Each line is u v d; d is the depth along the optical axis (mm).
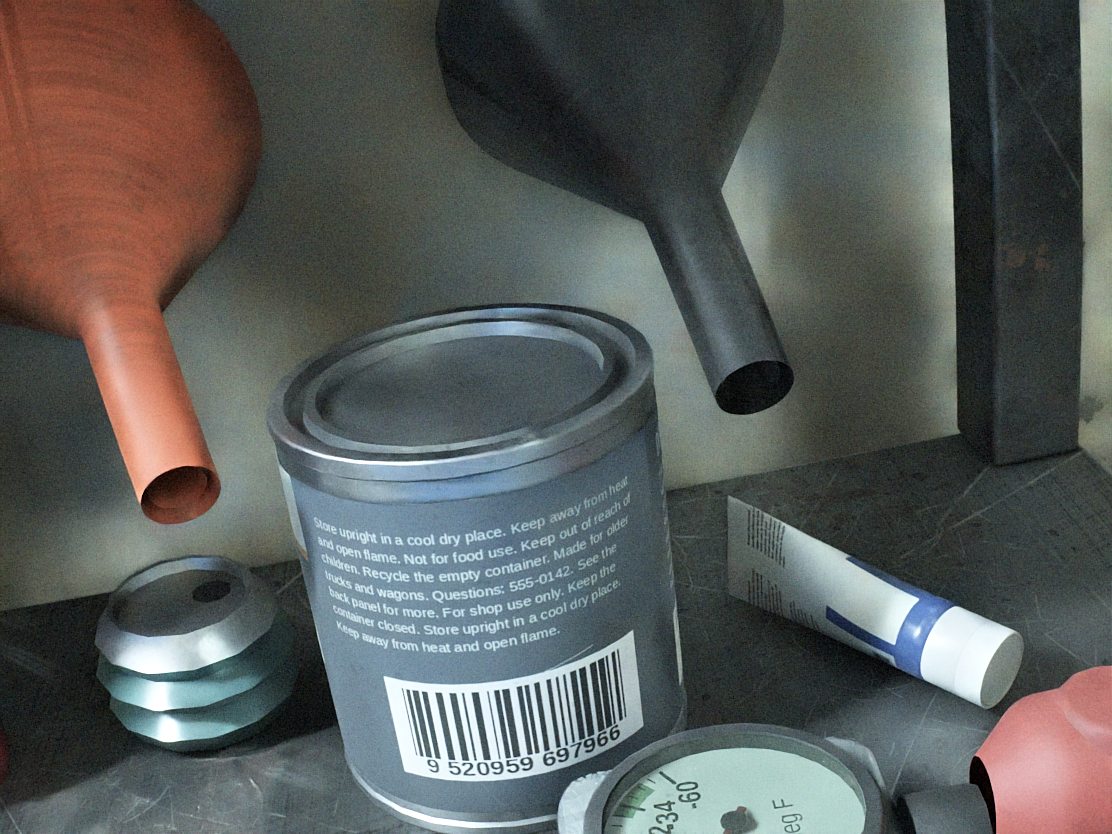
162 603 466
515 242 585
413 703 390
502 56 442
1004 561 502
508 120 454
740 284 391
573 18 426
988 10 489
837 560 457
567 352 421
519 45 436
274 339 585
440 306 591
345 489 368
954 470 569
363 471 361
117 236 410
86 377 578
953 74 530
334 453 366
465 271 587
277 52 540
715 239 401
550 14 429
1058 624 462
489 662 380
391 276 583
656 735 418
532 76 436
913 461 580
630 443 381
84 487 597
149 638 440
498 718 387
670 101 421
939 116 592
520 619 376
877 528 536
